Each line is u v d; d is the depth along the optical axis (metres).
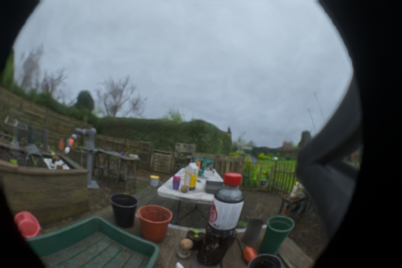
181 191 0.963
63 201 0.645
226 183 0.217
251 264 0.088
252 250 0.150
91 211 1.049
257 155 19.341
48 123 2.871
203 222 1.461
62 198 0.644
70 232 0.107
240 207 0.186
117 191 2.089
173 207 1.961
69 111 4.810
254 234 0.213
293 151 13.243
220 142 9.492
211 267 0.145
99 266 0.077
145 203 1.917
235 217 0.179
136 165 5.295
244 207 1.887
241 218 1.455
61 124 3.903
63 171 0.758
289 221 0.149
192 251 0.222
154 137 7.019
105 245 0.161
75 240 0.106
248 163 3.268
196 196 0.890
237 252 0.186
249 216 1.465
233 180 0.208
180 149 5.444
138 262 0.145
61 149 3.431
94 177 2.385
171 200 2.284
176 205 2.063
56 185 0.609
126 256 0.153
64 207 0.629
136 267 0.125
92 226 0.194
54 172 0.609
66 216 0.605
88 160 1.898
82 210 0.910
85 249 0.104
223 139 10.475
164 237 0.273
